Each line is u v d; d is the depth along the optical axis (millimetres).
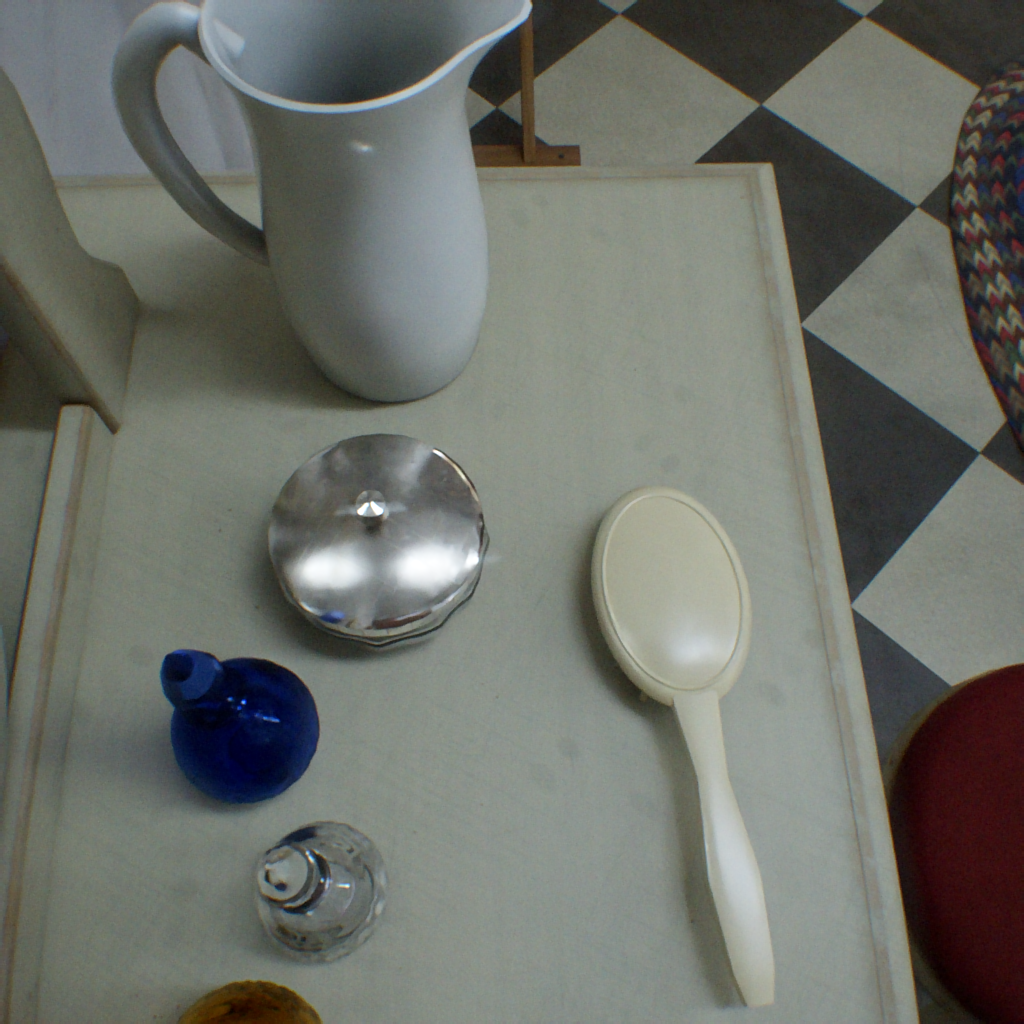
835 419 1376
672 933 419
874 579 1279
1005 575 1283
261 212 435
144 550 488
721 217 578
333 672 464
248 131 385
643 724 455
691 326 546
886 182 1552
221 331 542
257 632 472
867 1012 407
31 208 414
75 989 407
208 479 505
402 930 419
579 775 446
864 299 1460
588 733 453
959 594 1272
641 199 583
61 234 445
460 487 446
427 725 454
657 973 413
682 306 552
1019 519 1316
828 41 1681
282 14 398
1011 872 715
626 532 462
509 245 568
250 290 553
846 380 1402
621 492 504
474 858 431
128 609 476
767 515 500
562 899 424
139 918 419
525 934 419
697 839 435
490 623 474
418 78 434
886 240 1505
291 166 379
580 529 495
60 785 436
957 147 1583
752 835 436
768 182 596
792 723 456
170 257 562
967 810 735
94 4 714
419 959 414
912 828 740
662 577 450
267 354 536
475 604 478
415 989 410
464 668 465
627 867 430
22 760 411
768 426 521
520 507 500
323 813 438
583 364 536
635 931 420
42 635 434
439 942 417
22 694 423
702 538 460
